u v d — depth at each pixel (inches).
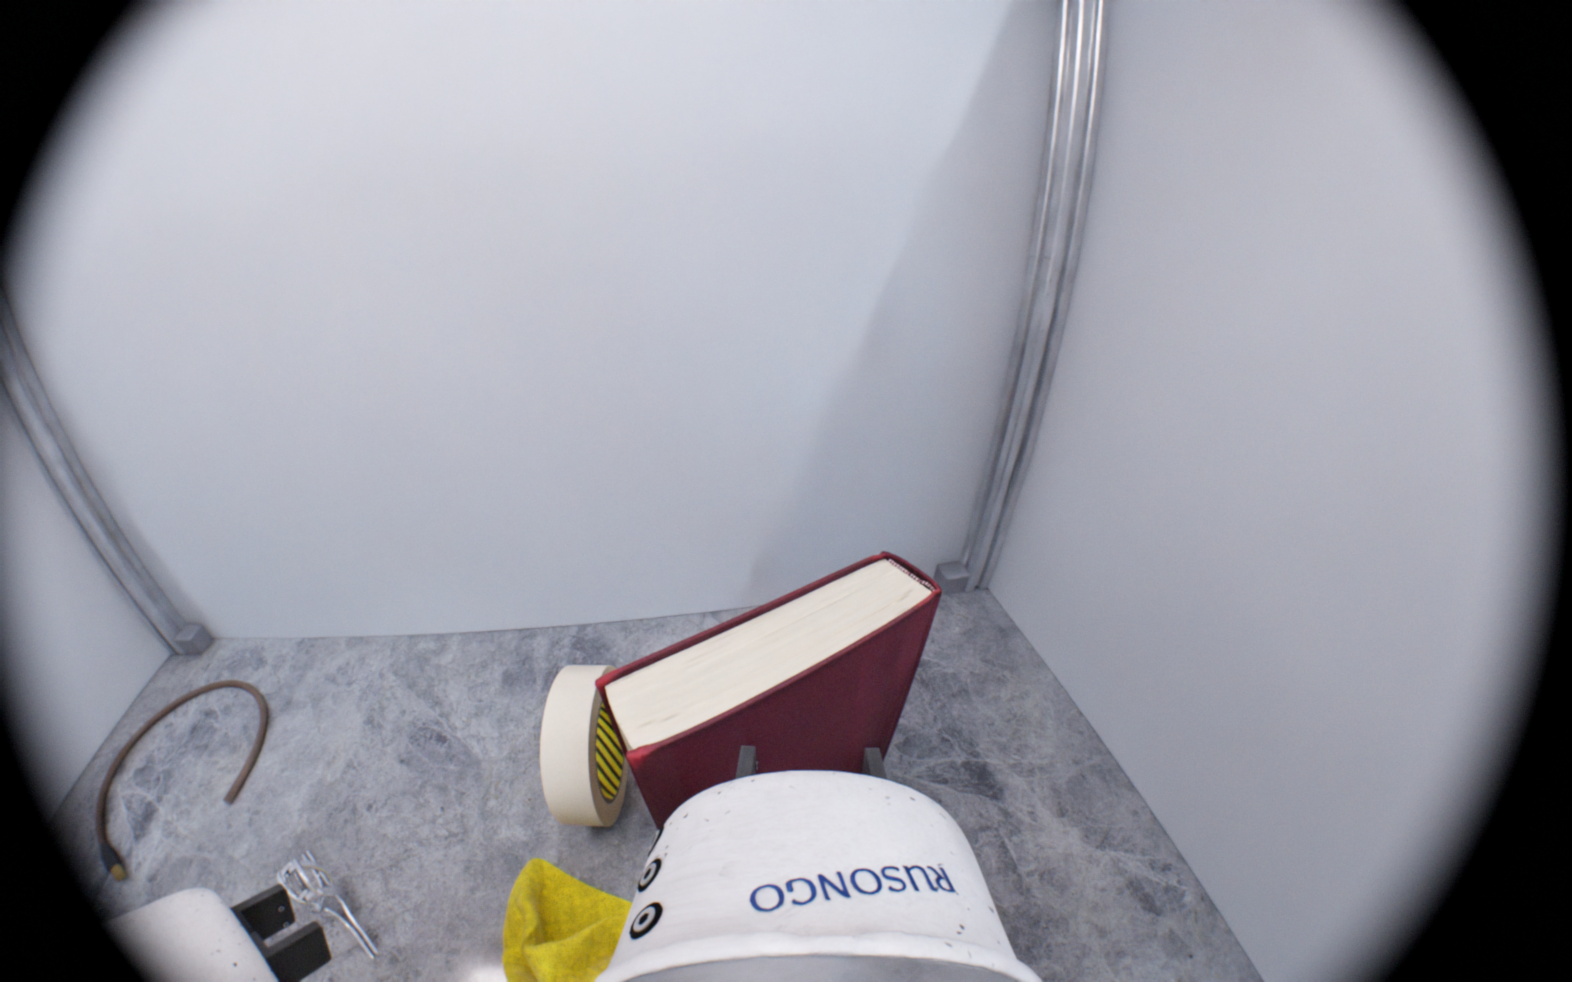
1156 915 8.45
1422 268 4.41
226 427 11.40
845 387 15.33
